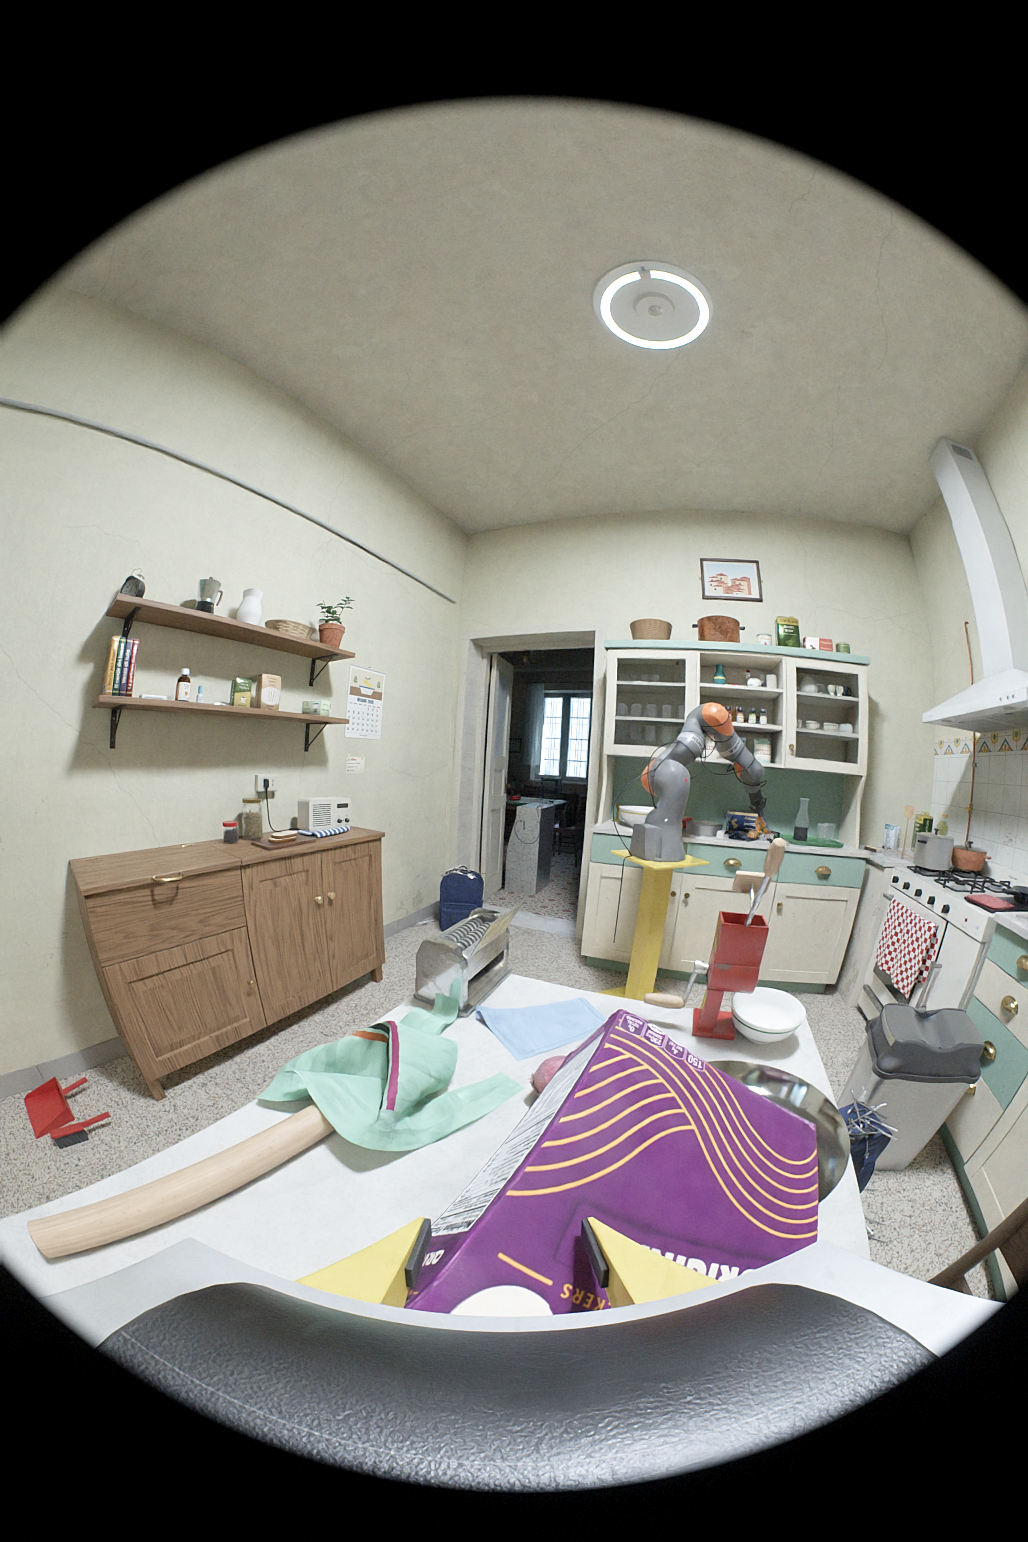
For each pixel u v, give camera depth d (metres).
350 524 1.851
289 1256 0.150
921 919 1.083
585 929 2.298
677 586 2.391
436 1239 0.077
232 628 1.233
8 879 0.537
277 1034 1.365
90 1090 0.585
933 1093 0.511
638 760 2.564
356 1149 0.321
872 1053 0.728
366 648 2.177
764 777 2.252
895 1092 0.599
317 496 1.585
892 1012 0.778
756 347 0.777
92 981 0.808
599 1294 0.053
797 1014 0.539
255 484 1.236
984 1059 0.490
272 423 1.159
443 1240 0.073
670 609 2.425
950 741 1.542
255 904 1.265
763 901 1.897
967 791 1.362
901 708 1.839
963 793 1.402
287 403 1.170
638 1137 0.118
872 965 1.493
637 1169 0.104
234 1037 1.105
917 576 1.647
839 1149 0.206
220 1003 1.076
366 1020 1.621
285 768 1.761
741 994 0.619
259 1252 0.140
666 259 0.443
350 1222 0.217
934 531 1.283
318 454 1.486
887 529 1.680
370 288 0.606
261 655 1.541
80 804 0.836
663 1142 0.117
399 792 2.615
